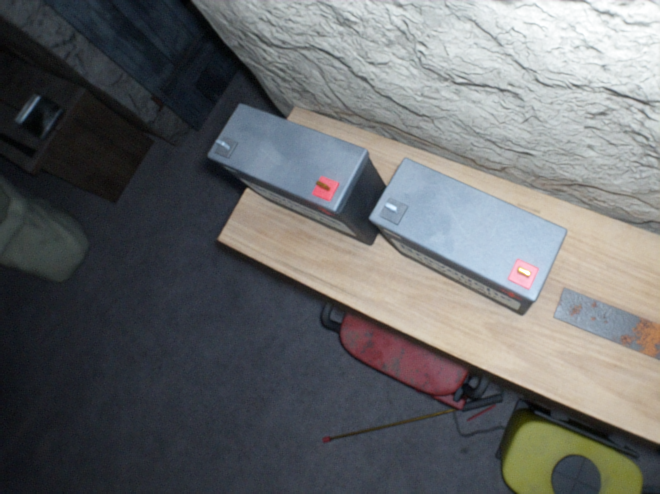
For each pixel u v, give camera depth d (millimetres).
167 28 1579
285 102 745
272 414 1448
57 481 1446
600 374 519
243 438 1430
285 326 1554
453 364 1028
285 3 467
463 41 404
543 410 1140
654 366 512
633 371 514
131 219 1813
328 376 1471
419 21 403
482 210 448
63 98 1526
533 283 414
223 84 1946
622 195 539
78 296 1717
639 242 569
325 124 706
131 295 1684
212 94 1907
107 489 1416
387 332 1068
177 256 1716
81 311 1690
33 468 1475
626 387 509
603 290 555
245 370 1516
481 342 554
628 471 920
